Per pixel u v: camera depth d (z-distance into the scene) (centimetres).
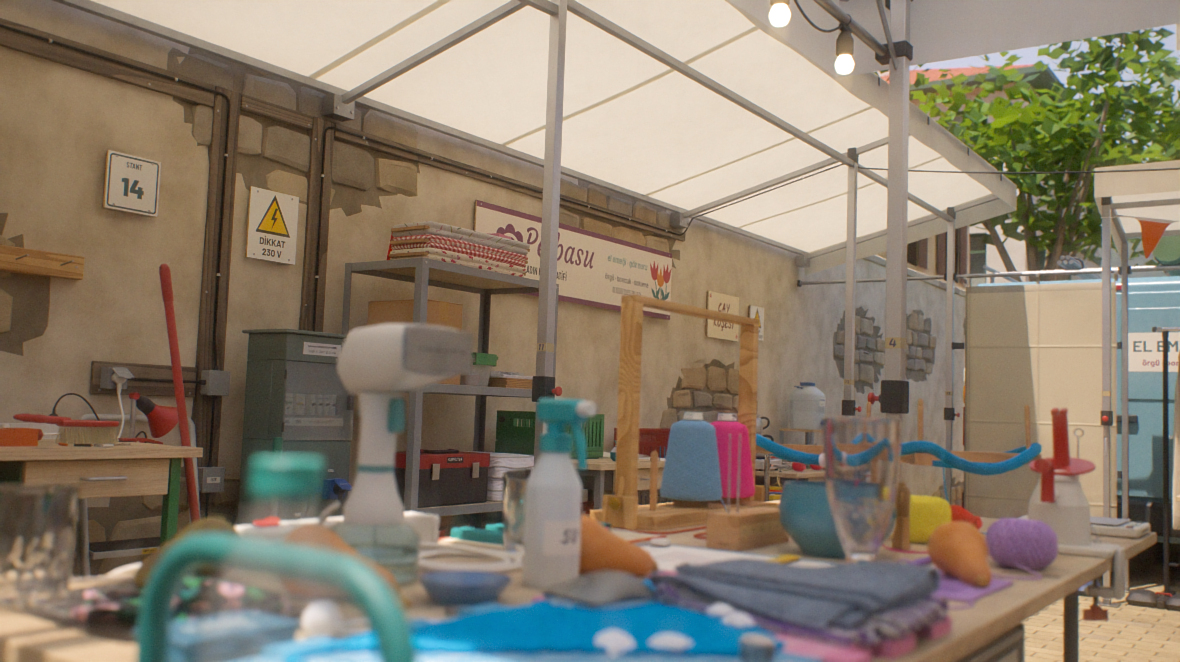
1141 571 701.1
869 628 83.6
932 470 986.9
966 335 673.7
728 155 530.7
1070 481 160.2
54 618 84.4
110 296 326.5
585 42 391.2
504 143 470.9
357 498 108.3
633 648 74.8
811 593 87.7
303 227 387.7
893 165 260.8
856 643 81.6
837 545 139.2
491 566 118.5
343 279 403.4
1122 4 244.0
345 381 110.4
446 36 371.4
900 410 254.0
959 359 1065.6
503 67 400.4
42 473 243.5
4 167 301.5
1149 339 652.8
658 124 474.5
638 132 480.5
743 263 676.0
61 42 313.2
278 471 44.6
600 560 116.4
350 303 405.9
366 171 413.4
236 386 363.8
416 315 369.8
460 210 457.5
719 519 146.1
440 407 445.5
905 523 152.7
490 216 470.4
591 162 510.6
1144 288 659.5
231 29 344.2
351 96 391.0
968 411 669.2
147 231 336.9
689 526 173.8
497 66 398.9
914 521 160.6
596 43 393.2
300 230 386.6
